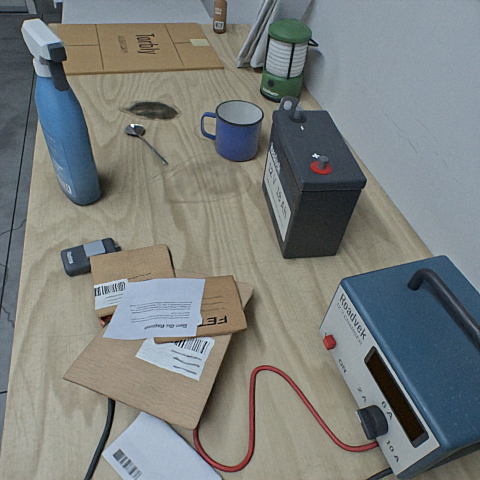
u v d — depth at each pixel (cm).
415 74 64.4
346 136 86.9
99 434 42.8
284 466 42.3
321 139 57.5
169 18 138.1
